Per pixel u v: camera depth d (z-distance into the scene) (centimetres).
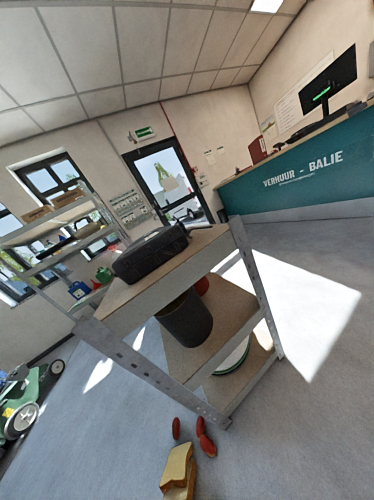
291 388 48.0
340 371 45.2
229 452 42.0
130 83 141.1
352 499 27.5
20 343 162.1
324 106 101.6
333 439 35.0
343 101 169.4
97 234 144.2
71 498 48.5
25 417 85.8
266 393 50.2
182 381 34.1
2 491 60.7
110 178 177.8
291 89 202.1
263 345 57.0
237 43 157.0
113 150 173.2
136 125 179.2
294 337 61.8
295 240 126.7
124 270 28.3
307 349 55.4
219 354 37.1
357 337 50.3
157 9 97.1
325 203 123.1
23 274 121.2
